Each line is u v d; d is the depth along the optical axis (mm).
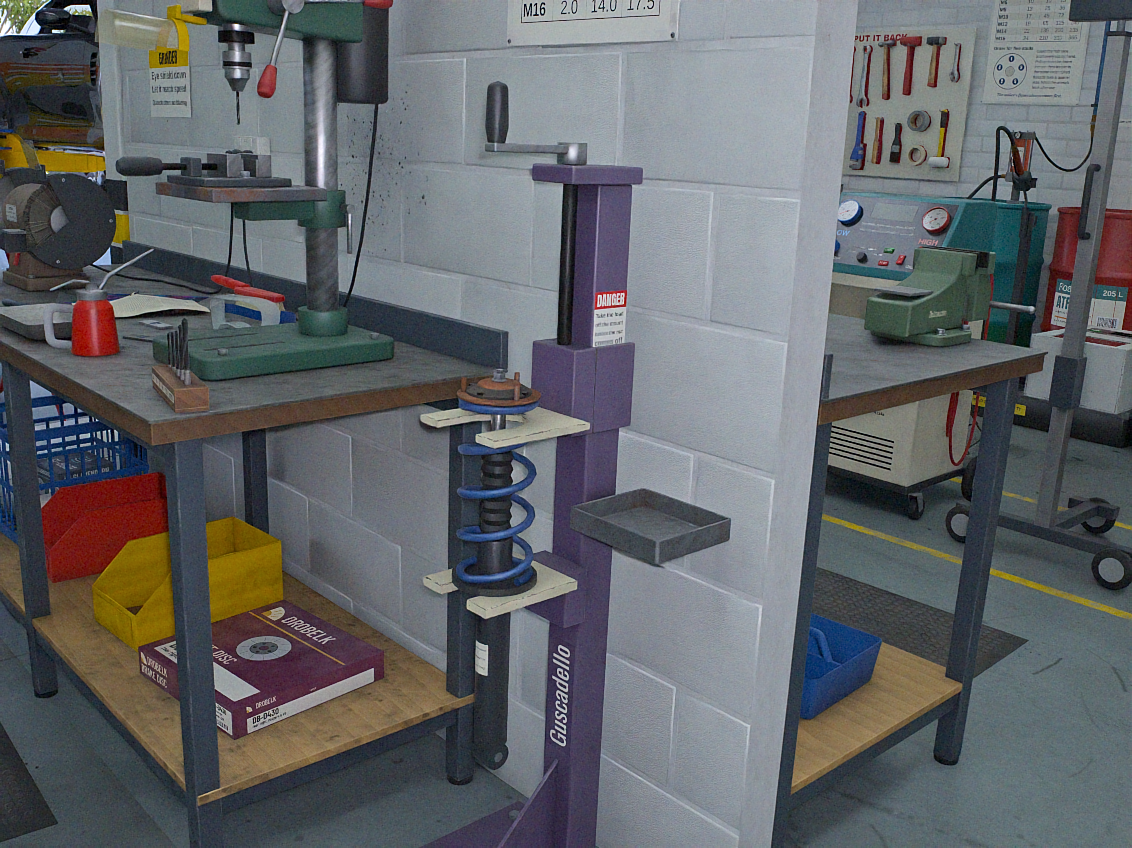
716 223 1596
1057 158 5713
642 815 1904
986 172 6016
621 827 1952
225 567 2366
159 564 2479
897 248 3751
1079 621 3077
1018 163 4980
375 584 2468
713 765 1759
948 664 2287
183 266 2938
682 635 1767
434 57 2033
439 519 2239
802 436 1610
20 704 2410
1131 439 4999
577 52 1755
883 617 3033
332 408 1765
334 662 2128
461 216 2037
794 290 1517
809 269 1530
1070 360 3321
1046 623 3056
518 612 2087
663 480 1748
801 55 1443
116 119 3169
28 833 1971
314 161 1951
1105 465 4674
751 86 1511
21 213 2643
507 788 2186
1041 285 5882
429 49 2036
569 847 1842
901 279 3696
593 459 1671
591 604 1741
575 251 1590
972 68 5983
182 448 1632
